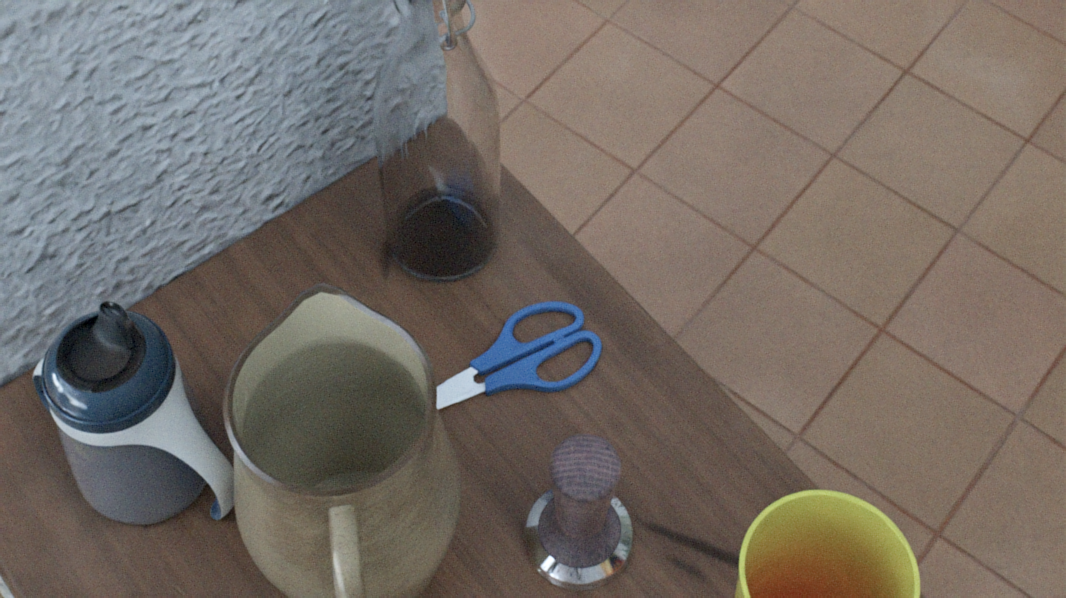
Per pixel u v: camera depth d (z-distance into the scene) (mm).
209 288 940
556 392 898
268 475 682
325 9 876
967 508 1903
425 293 938
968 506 1905
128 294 930
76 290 894
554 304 926
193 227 929
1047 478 1927
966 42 2354
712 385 902
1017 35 2363
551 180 2197
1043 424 1972
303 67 897
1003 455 1946
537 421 887
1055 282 2099
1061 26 2374
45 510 854
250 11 835
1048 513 1900
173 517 852
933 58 2334
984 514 1899
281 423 810
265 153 928
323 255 954
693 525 850
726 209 2169
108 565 835
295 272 947
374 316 732
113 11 768
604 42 2351
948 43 2352
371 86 954
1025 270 2111
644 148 2232
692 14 2386
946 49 2345
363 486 680
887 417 1977
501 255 955
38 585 828
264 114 902
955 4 2400
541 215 972
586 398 896
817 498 729
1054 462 1940
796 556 775
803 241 2137
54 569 833
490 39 2354
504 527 849
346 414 830
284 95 903
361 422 835
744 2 2401
